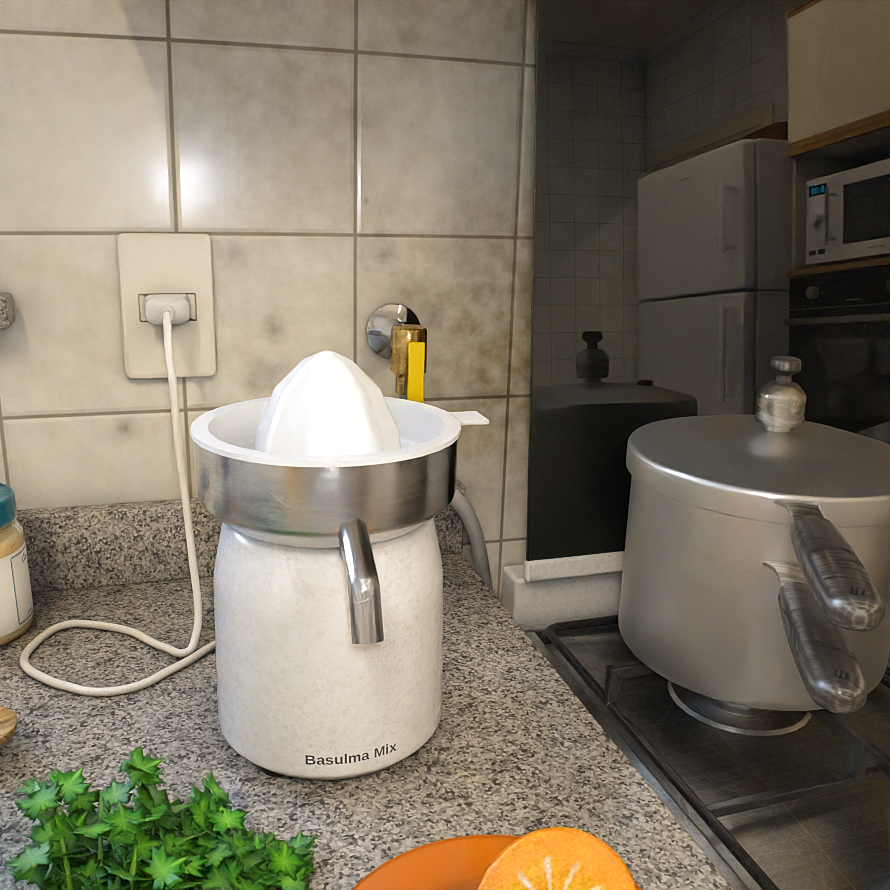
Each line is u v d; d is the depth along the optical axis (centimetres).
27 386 69.4
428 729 51.7
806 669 39.4
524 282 79.7
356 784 49.5
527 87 74.8
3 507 61.5
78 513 71.3
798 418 59.2
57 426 71.0
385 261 75.4
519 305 80.2
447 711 57.1
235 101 68.2
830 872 48.4
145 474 74.2
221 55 67.0
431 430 53.0
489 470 84.0
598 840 37.0
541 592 75.9
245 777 49.8
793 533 45.7
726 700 57.1
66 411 70.8
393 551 47.0
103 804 39.7
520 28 73.2
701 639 57.0
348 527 43.4
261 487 43.4
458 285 77.9
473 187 75.9
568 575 74.6
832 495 51.6
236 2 66.2
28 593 65.0
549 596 76.3
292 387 47.2
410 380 70.4
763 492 52.2
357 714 47.6
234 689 49.0
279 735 47.8
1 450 70.1
